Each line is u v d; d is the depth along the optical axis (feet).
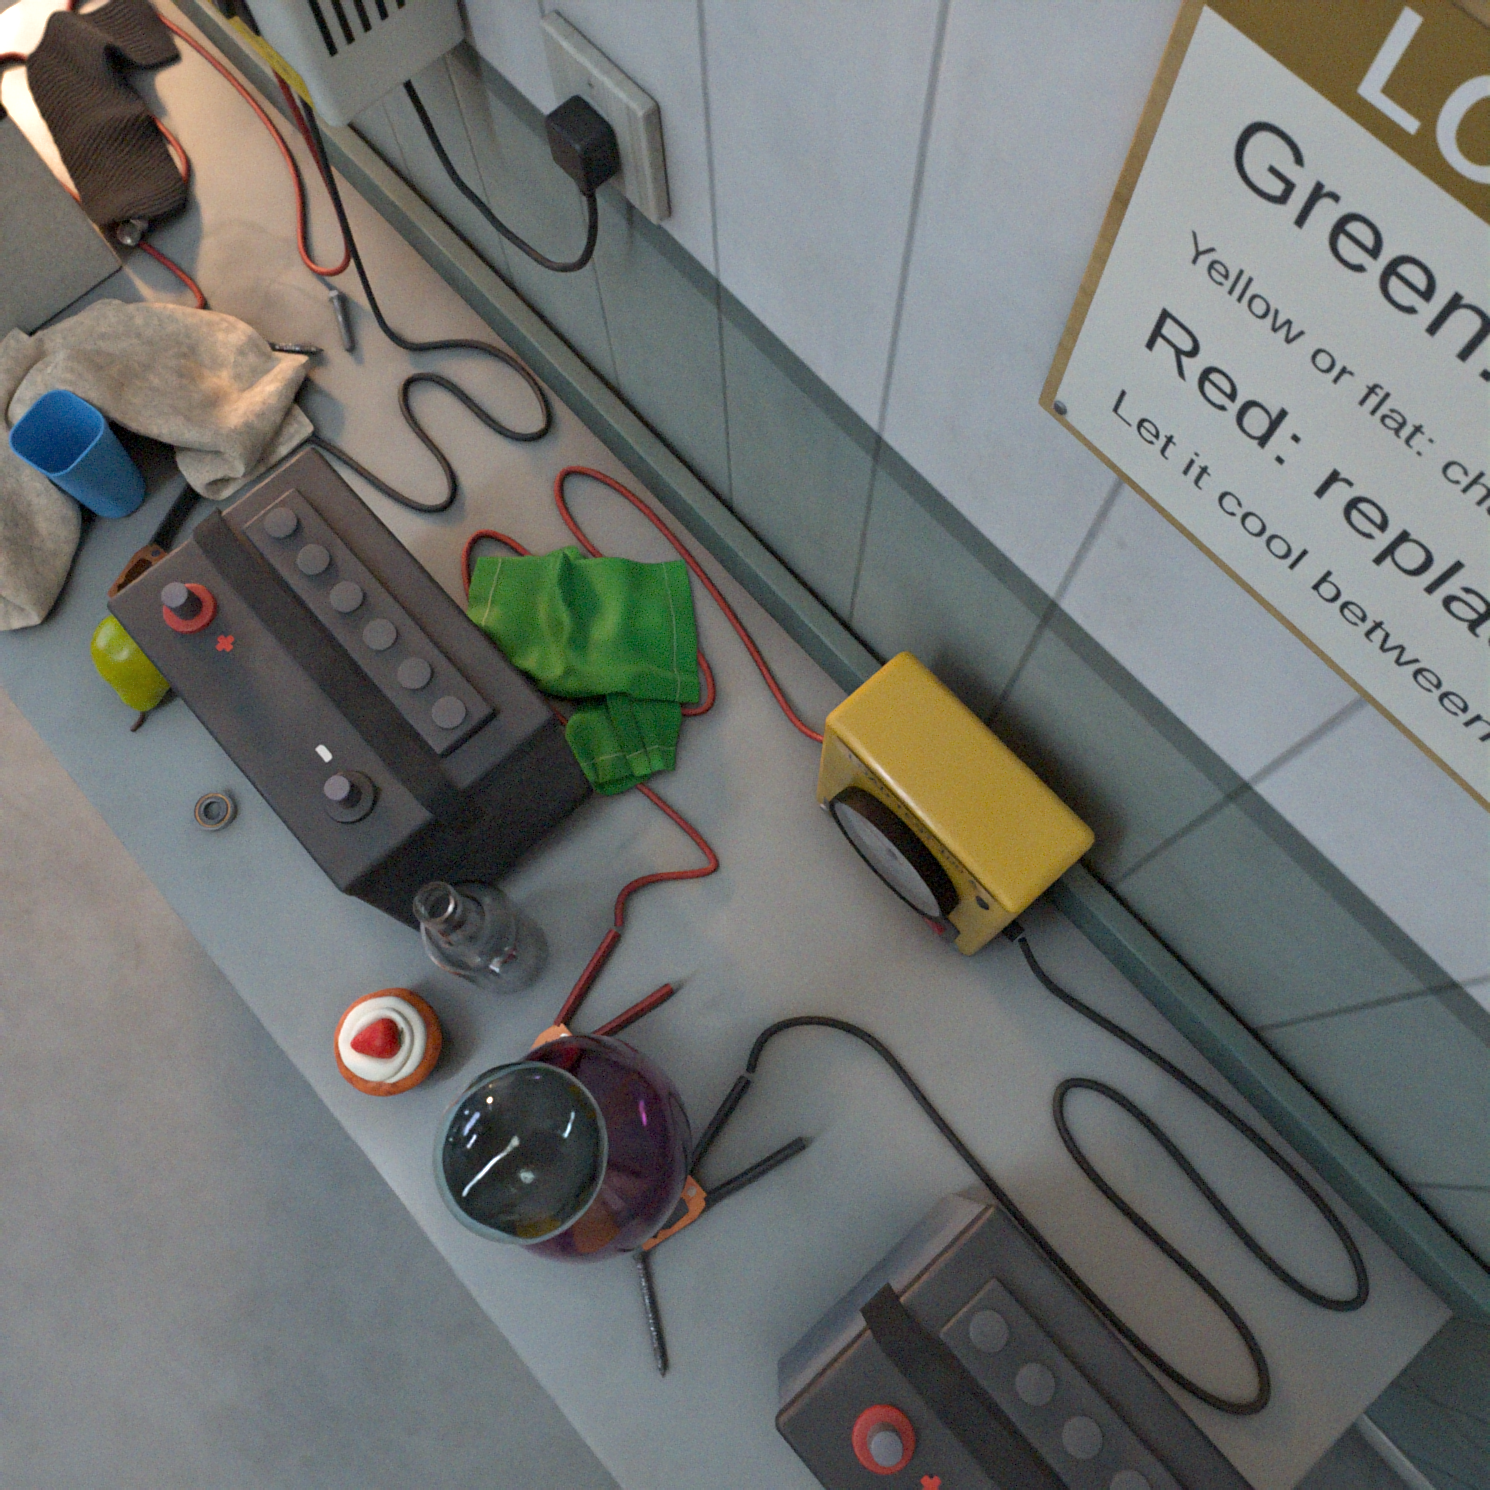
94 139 3.847
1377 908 2.087
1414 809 1.810
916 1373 2.298
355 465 3.548
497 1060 3.123
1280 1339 2.902
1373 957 2.215
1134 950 2.951
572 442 3.570
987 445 2.056
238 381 3.613
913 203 1.766
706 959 3.172
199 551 2.796
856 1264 2.973
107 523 3.547
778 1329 2.942
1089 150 1.430
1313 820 2.056
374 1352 5.155
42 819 5.798
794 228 2.073
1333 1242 2.953
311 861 3.272
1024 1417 2.258
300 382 3.590
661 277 2.647
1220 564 1.733
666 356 2.939
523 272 3.358
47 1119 5.442
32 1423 5.125
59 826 5.787
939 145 1.635
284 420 3.570
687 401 3.033
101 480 3.351
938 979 3.141
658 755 3.240
